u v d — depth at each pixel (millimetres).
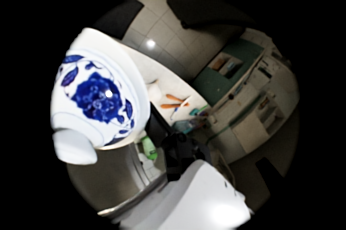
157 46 527
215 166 445
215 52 889
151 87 132
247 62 507
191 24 275
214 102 1013
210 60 1049
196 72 1231
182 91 262
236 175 600
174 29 387
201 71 1222
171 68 916
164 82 183
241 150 948
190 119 704
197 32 473
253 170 389
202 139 1327
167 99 256
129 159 95
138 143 475
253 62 425
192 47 699
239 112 1076
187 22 265
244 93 969
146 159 430
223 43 696
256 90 747
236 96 1107
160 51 603
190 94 310
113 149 83
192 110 490
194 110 478
